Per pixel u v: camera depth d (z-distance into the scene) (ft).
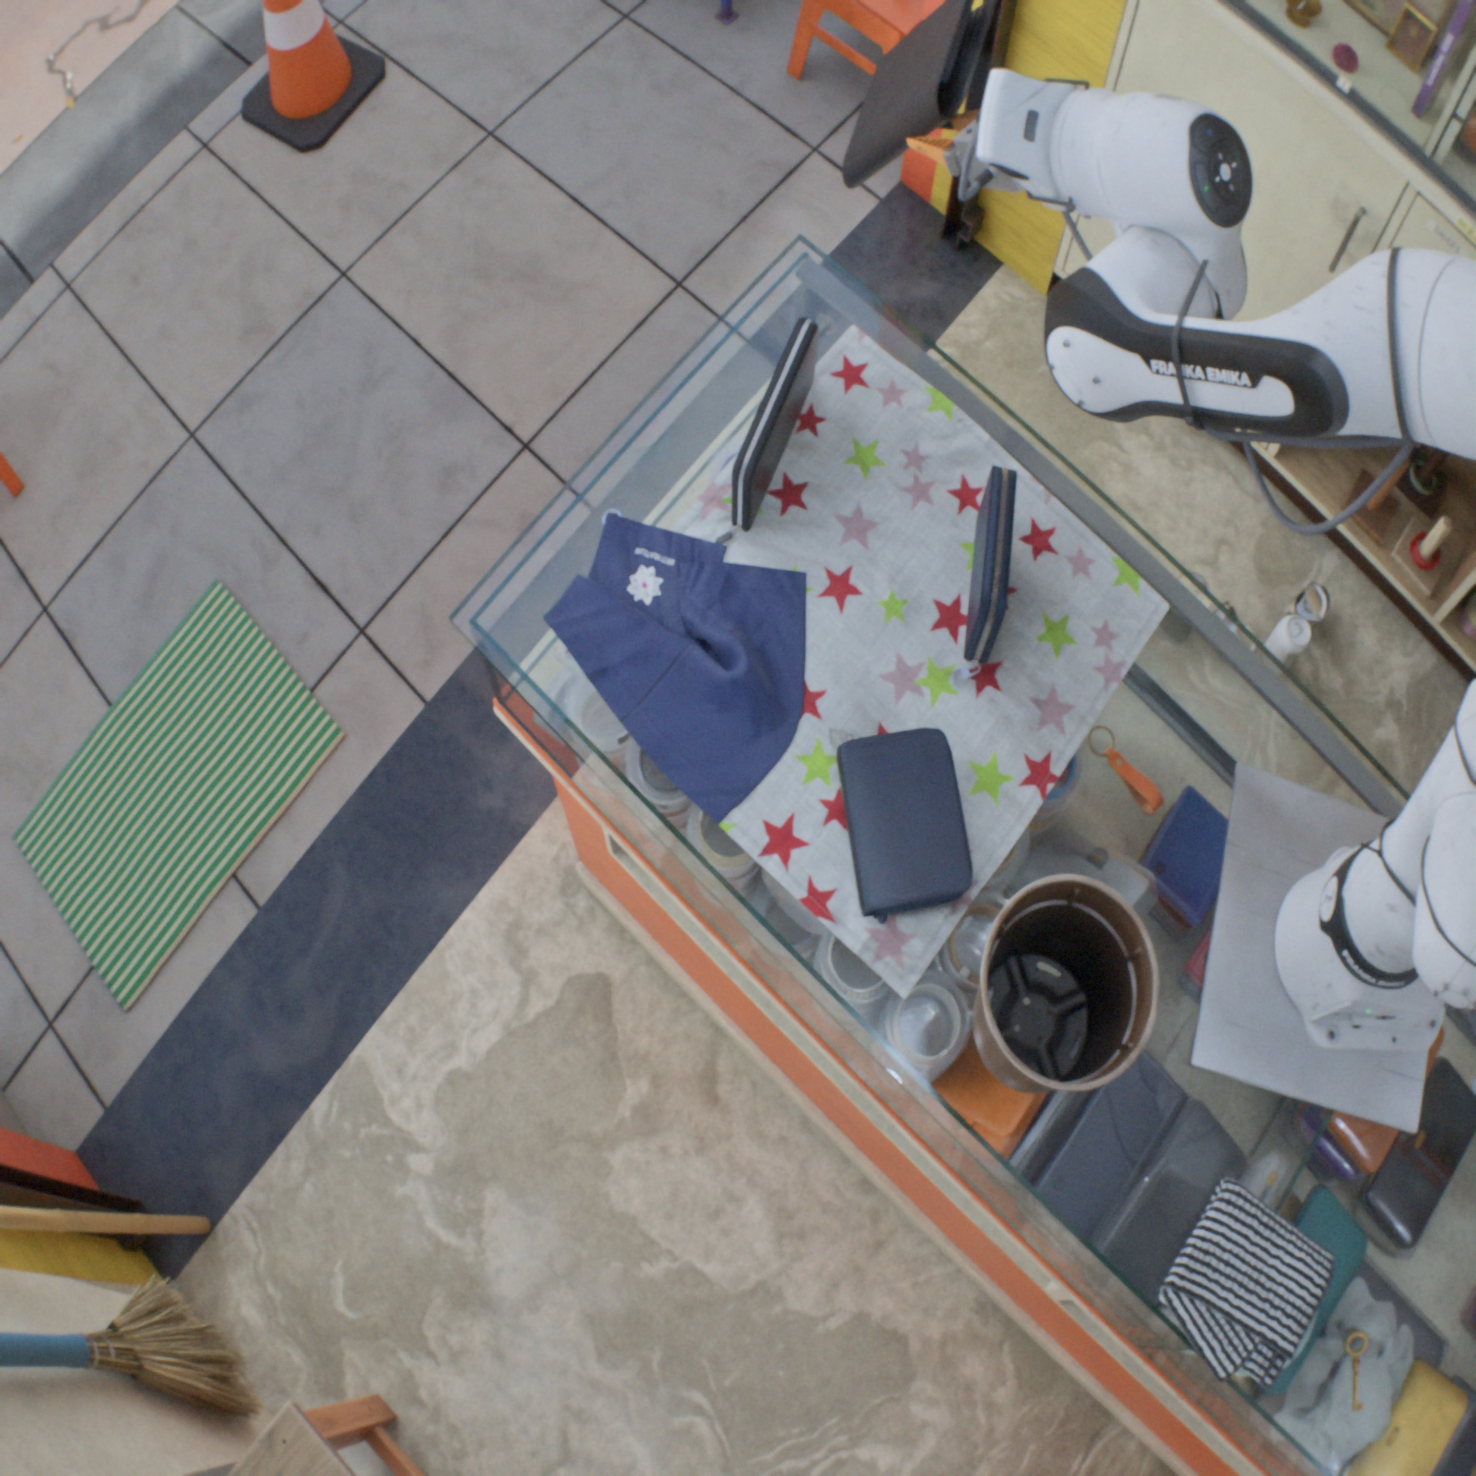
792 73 9.268
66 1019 7.093
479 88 9.256
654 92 9.224
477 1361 6.587
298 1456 4.920
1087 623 4.445
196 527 8.094
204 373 8.468
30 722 7.672
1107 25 6.583
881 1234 6.828
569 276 8.678
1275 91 6.002
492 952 7.282
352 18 9.557
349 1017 7.153
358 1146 6.932
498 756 7.631
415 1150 6.935
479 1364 6.583
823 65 9.331
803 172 8.980
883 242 8.789
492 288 8.650
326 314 8.601
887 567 4.499
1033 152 2.954
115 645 7.838
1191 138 2.615
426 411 8.346
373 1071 7.063
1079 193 2.951
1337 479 7.911
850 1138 6.681
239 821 7.462
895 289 8.664
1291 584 8.033
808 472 4.609
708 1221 6.847
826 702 4.347
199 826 7.460
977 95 7.726
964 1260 6.534
